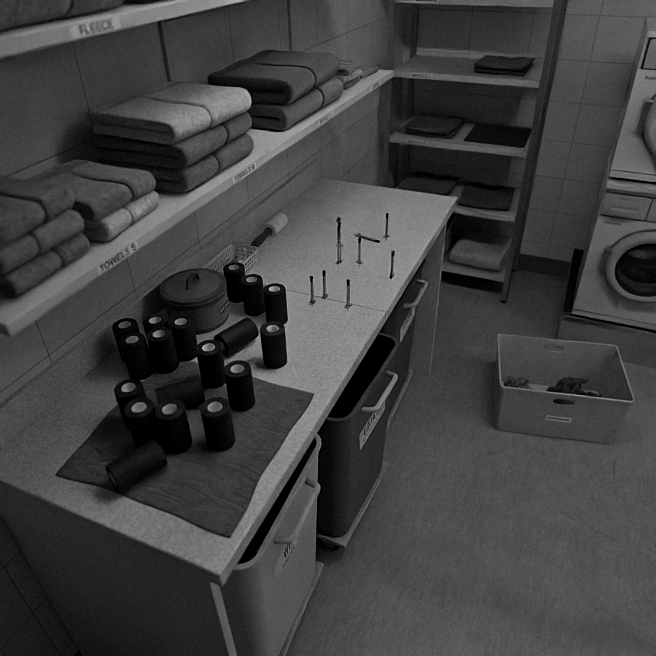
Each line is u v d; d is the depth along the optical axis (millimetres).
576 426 2325
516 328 3029
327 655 1703
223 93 1222
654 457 2294
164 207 1103
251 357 1427
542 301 3234
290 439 1200
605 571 1901
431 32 2996
